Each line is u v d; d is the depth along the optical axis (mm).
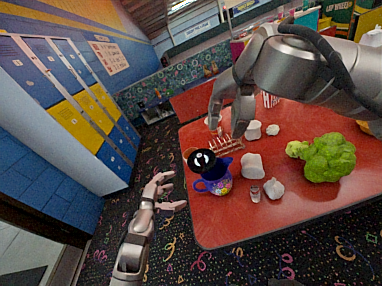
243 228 384
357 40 1102
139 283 232
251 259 839
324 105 132
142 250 251
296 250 789
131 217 1436
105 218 1560
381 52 100
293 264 750
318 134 513
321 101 126
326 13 2348
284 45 114
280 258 791
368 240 694
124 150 1885
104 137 1596
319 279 668
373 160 376
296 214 360
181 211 1276
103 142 1607
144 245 259
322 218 344
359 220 769
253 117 221
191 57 2712
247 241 368
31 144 1177
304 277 695
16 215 967
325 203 351
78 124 1301
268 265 788
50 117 1063
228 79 223
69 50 1557
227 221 414
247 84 205
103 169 1452
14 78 894
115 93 2979
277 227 355
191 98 1232
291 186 417
